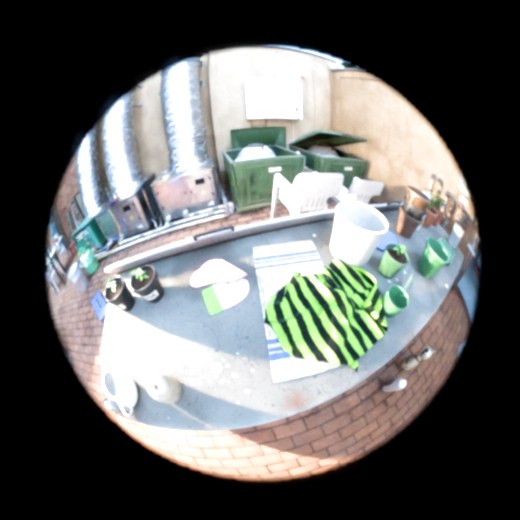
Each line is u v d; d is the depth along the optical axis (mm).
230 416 267
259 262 576
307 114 2437
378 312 405
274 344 389
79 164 1072
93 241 1918
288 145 2713
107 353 329
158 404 262
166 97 1242
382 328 383
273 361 360
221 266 561
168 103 1334
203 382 325
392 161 1822
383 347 347
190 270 570
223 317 449
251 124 2389
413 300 427
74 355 719
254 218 2208
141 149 2165
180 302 482
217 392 309
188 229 2136
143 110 1525
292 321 414
